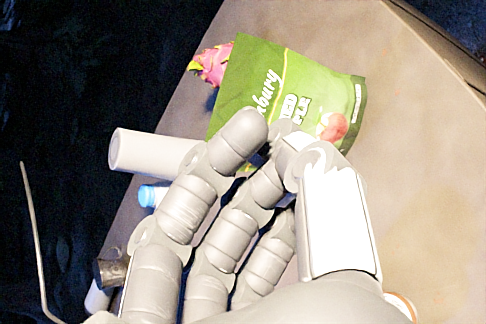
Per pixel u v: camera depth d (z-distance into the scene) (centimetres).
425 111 41.8
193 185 15.1
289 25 58.9
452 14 129.6
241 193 16.4
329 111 44.1
